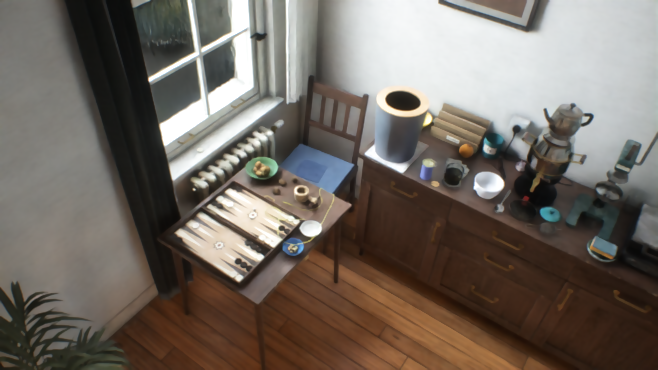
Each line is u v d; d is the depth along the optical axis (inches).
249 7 107.14
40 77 72.25
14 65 68.53
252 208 102.62
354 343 111.74
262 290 89.53
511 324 107.97
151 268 105.49
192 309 115.79
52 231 85.53
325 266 125.90
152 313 114.62
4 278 81.68
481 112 105.01
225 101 115.44
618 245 90.21
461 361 109.94
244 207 102.71
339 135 123.73
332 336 112.68
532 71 94.10
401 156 101.31
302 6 107.66
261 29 112.16
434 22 99.82
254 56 115.55
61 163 81.25
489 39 95.38
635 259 85.31
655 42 80.31
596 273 88.36
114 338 109.99
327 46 118.59
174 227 97.01
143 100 81.75
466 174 100.67
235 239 96.84
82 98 79.34
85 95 79.55
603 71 87.07
